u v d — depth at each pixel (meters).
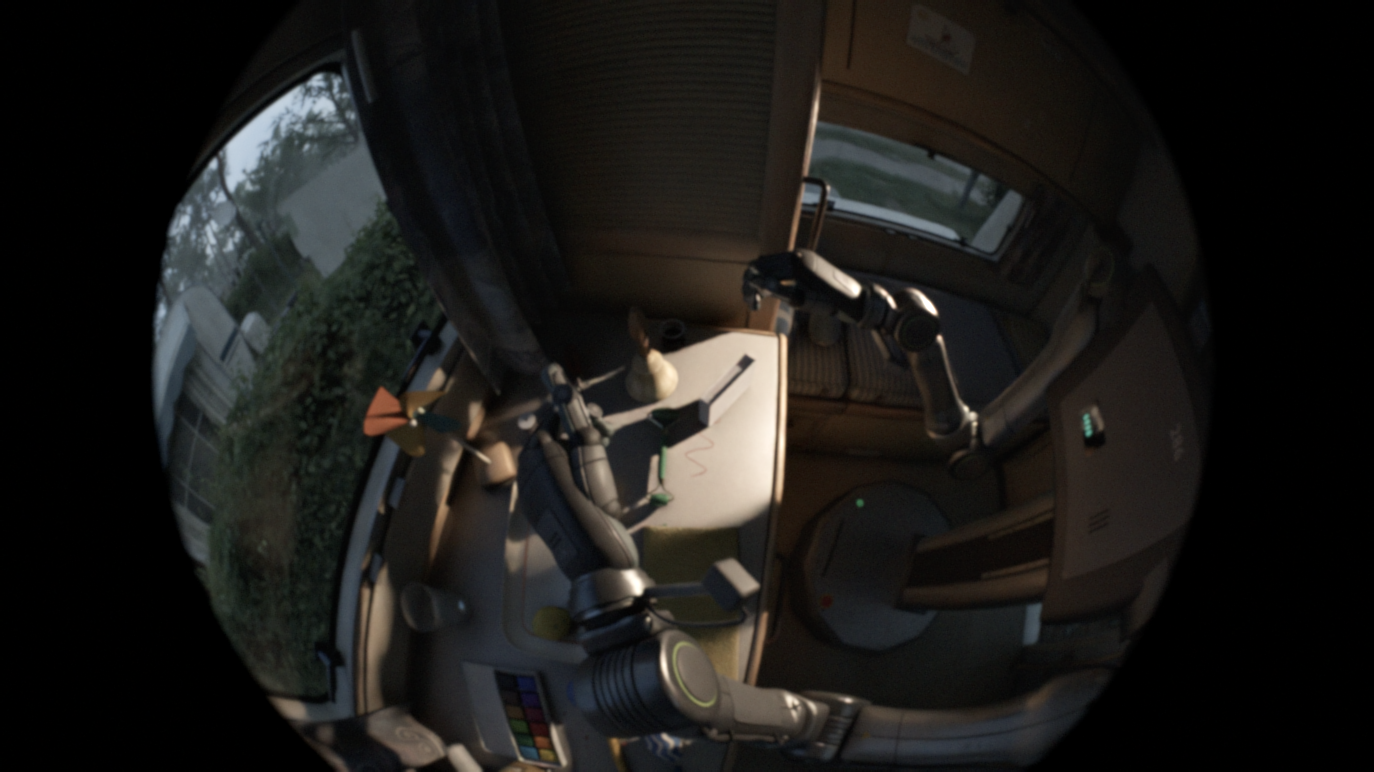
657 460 0.450
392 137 0.185
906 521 0.823
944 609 0.501
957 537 0.582
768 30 0.221
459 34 0.171
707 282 0.554
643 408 0.497
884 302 0.388
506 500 0.414
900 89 0.546
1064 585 0.119
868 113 0.739
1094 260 0.188
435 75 0.173
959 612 0.759
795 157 0.341
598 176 0.418
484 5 0.164
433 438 0.362
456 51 0.176
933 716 0.123
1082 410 0.199
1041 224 0.687
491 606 0.322
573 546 0.196
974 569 0.451
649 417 0.476
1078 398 0.212
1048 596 0.135
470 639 0.286
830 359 0.935
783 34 0.218
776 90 0.279
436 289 0.311
